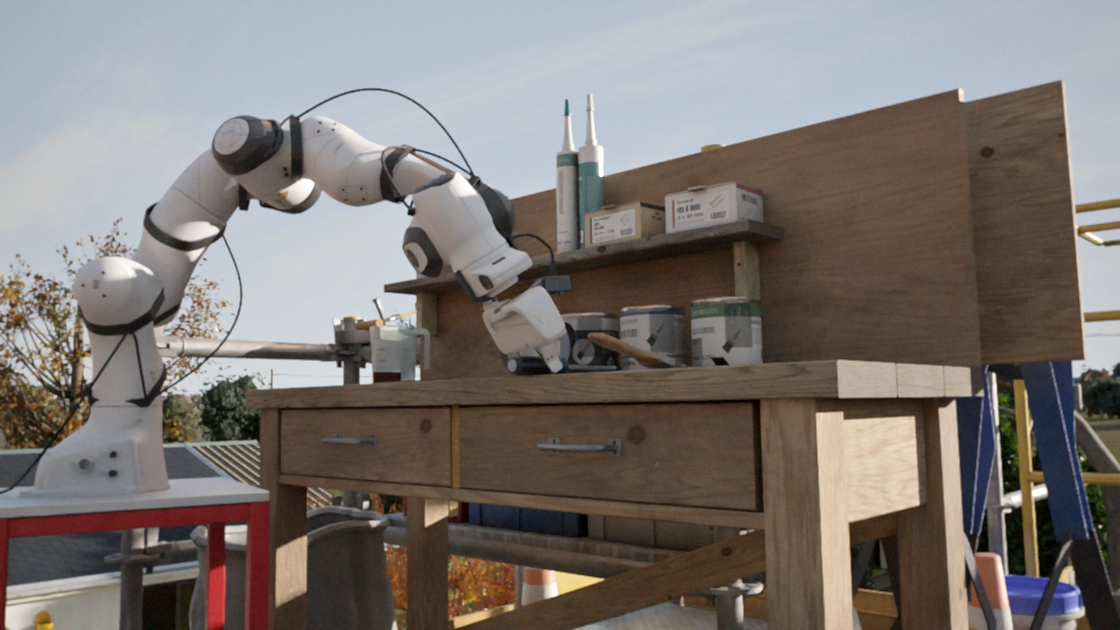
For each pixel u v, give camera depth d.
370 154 1.397
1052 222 1.323
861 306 1.385
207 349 2.197
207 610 1.673
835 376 0.931
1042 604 1.309
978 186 1.401
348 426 1.578
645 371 1.106
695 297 1.604
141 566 2.040
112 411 1.431
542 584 2.695
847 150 1.419
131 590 2.016
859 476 1.077
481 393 1.314
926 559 1.225
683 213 1.504
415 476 1.436
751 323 1.341
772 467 0.990
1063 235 1.311
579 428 1.198
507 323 1.271
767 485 0.993
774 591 0.978
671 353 1.432
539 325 1.175
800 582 0.957
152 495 1.368
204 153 1.507
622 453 1.144
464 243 1.217
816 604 0.943
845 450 1.055
